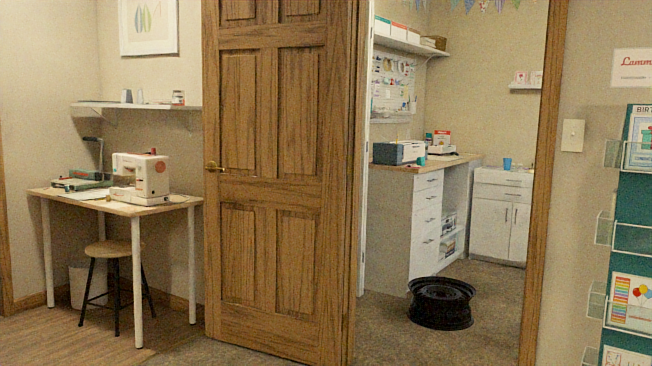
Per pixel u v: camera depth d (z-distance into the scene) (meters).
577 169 1.746
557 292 1.830
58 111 3.075
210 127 2.528
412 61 4.356
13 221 2.922
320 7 2.195
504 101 4.325
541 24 4.094
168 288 3.117
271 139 2.378
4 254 2.886
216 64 2.464
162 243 3.100
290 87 2.301
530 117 4.221
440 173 3.631
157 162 2.518
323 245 2.326
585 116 1.714
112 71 3.191
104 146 3.333
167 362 2.457
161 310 3.077
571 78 1.726
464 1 4.413
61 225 3.165
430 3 4.596
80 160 3.226
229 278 2.601
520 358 1.919
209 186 2.579
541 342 1.882
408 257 3.323
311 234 2.350
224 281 2.628
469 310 2.982
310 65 2.242
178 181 2.950
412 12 4.308
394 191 3.325
